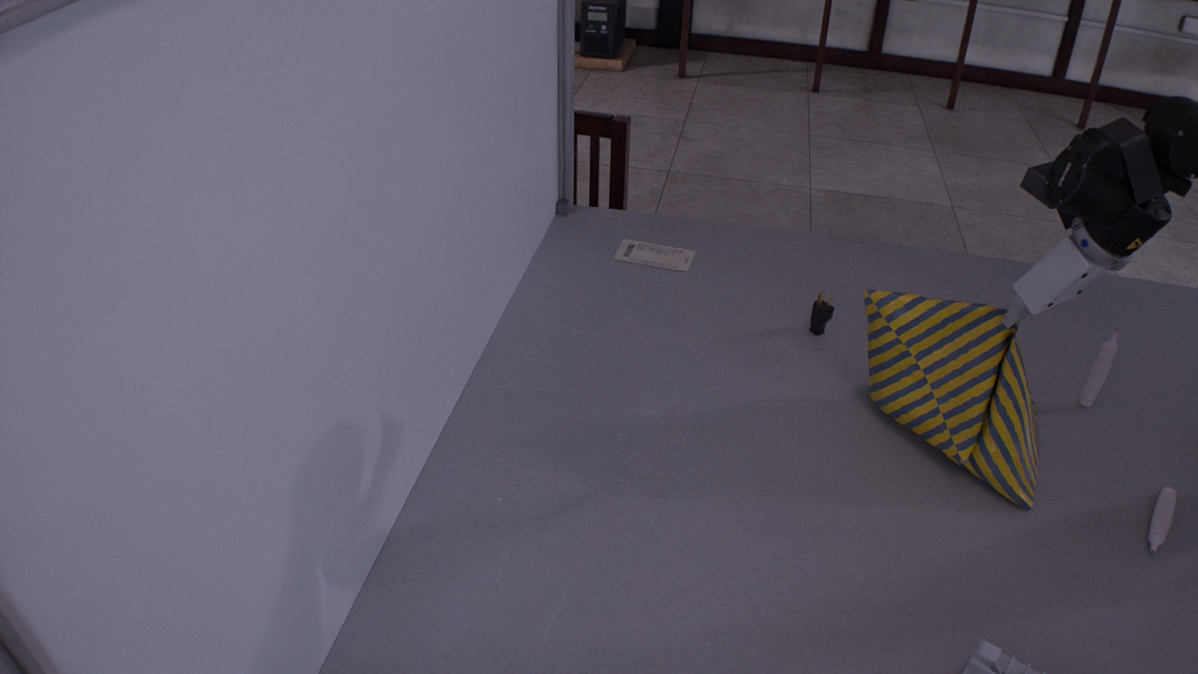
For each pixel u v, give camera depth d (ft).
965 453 2.811
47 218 1.121
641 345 3.506
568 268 3.989
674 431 3.082
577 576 2.543
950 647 2.328
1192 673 2.203
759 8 15.734
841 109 13.965
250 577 1.826
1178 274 9.850
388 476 2.594
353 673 2.244
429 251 2.690
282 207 1.773
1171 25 14.027
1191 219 11.156
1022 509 2.767
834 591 2.501
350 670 2.252
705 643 2.353
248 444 1.762
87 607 1.291
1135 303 3.852
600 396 3.236
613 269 3.989
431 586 2.498
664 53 16.182
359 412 2.319
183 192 1.430
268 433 1.841
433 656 2.300
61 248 1.158
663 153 12.242
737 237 4.263
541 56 3.693
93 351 1.256
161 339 1.426
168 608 1.524
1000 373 2.784
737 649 2.336
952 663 2.283
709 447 3.016
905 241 10.282
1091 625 2.368
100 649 1.330
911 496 2.823
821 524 2.722
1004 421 2.761
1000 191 11.576
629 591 2.500
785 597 2.484
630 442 3.031
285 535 1.972
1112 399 3.252
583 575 2.546
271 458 1.867
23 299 1.096
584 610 2.442
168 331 1.443
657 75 15.088
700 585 2.521
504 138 3.324
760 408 3.193
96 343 1.261
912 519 2.737
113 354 1.305
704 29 16.201
